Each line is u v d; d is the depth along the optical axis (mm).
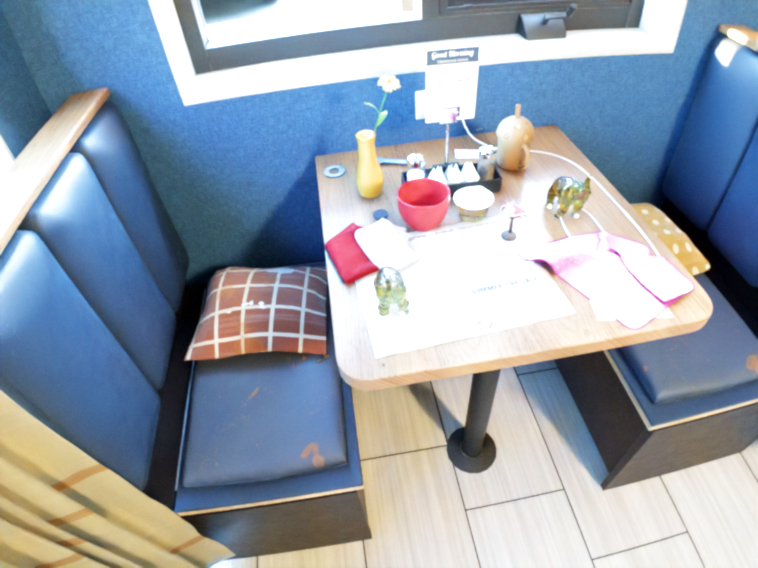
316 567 1132
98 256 751
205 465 886
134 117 968
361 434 1387
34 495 555
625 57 1031
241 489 890
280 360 1049
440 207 813
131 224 919
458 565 1112
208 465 886
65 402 607
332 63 1025
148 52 876
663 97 1122
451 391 1469
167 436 983
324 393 983
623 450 1075
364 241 814
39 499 565
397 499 1243
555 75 1046
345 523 1042
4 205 596
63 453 620
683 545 1082
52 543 534
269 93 984
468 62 812
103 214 786
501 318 708
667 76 1079
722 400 936
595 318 694
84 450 652
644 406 948
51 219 643
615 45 1022
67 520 621
